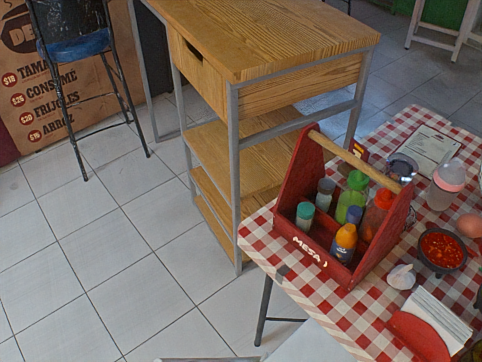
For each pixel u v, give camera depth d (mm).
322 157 848
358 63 1172
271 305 1519
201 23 1118
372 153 1070
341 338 722
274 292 1561
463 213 909
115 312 1491
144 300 1532
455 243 788
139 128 2003
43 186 1992
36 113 2036
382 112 2459
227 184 1345
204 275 1619
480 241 847
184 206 1896
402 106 2511
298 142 744
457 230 872
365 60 1153
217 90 1026
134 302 1525
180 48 1183
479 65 2966
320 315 746
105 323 1455
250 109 1066
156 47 2334
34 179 2030
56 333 1415
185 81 2666
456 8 3104
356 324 716
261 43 1020
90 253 1692
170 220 1833
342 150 701
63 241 1737
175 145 2226
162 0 1267
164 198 1934
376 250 710
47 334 1409
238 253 1485
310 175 856
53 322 1448
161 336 1424
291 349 959
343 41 1034
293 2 1243
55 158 2152
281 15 1161
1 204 1897
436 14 3285
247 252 887
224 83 971
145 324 1457
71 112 2176
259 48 998
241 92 1010
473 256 818
